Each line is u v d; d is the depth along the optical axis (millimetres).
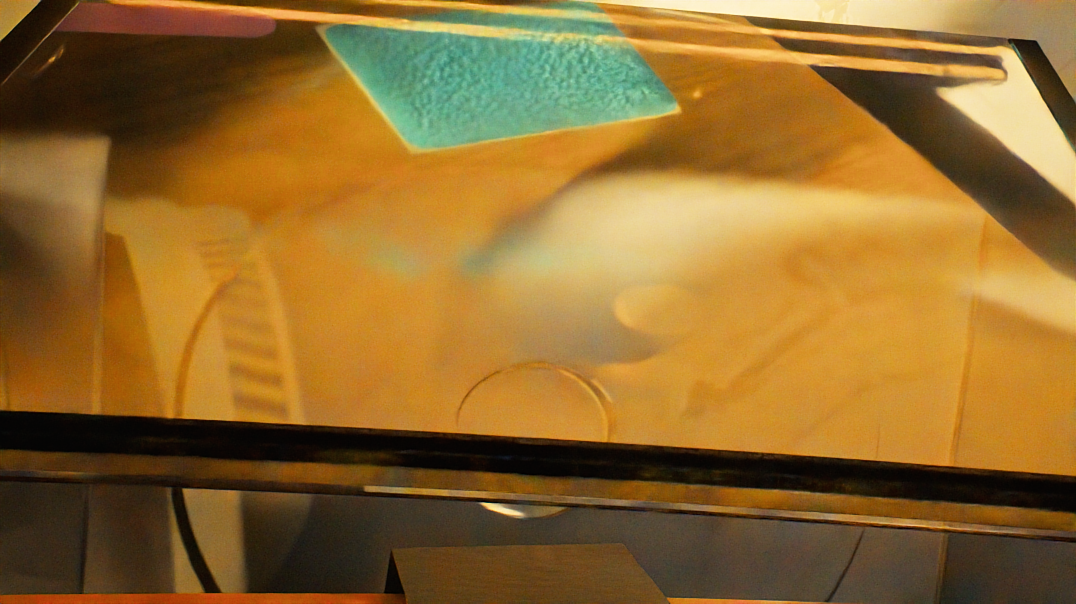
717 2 505
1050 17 426
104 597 58
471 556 60
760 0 494
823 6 477
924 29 450
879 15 462
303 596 58
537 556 60
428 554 60
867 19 464
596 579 58
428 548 61
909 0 458
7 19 389
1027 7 432
